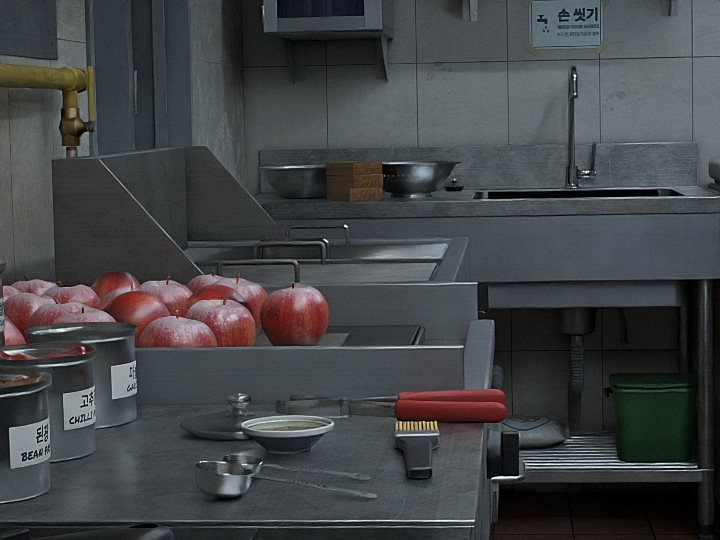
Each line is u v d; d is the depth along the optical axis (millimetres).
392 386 1611
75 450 1371
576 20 4905
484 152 4937
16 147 2710
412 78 4959
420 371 1607
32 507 1206
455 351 1603
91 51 3165
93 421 1392
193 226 3039
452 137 4963
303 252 2834
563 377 4993
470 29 4934
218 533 1157
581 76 4919
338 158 4973
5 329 1715
